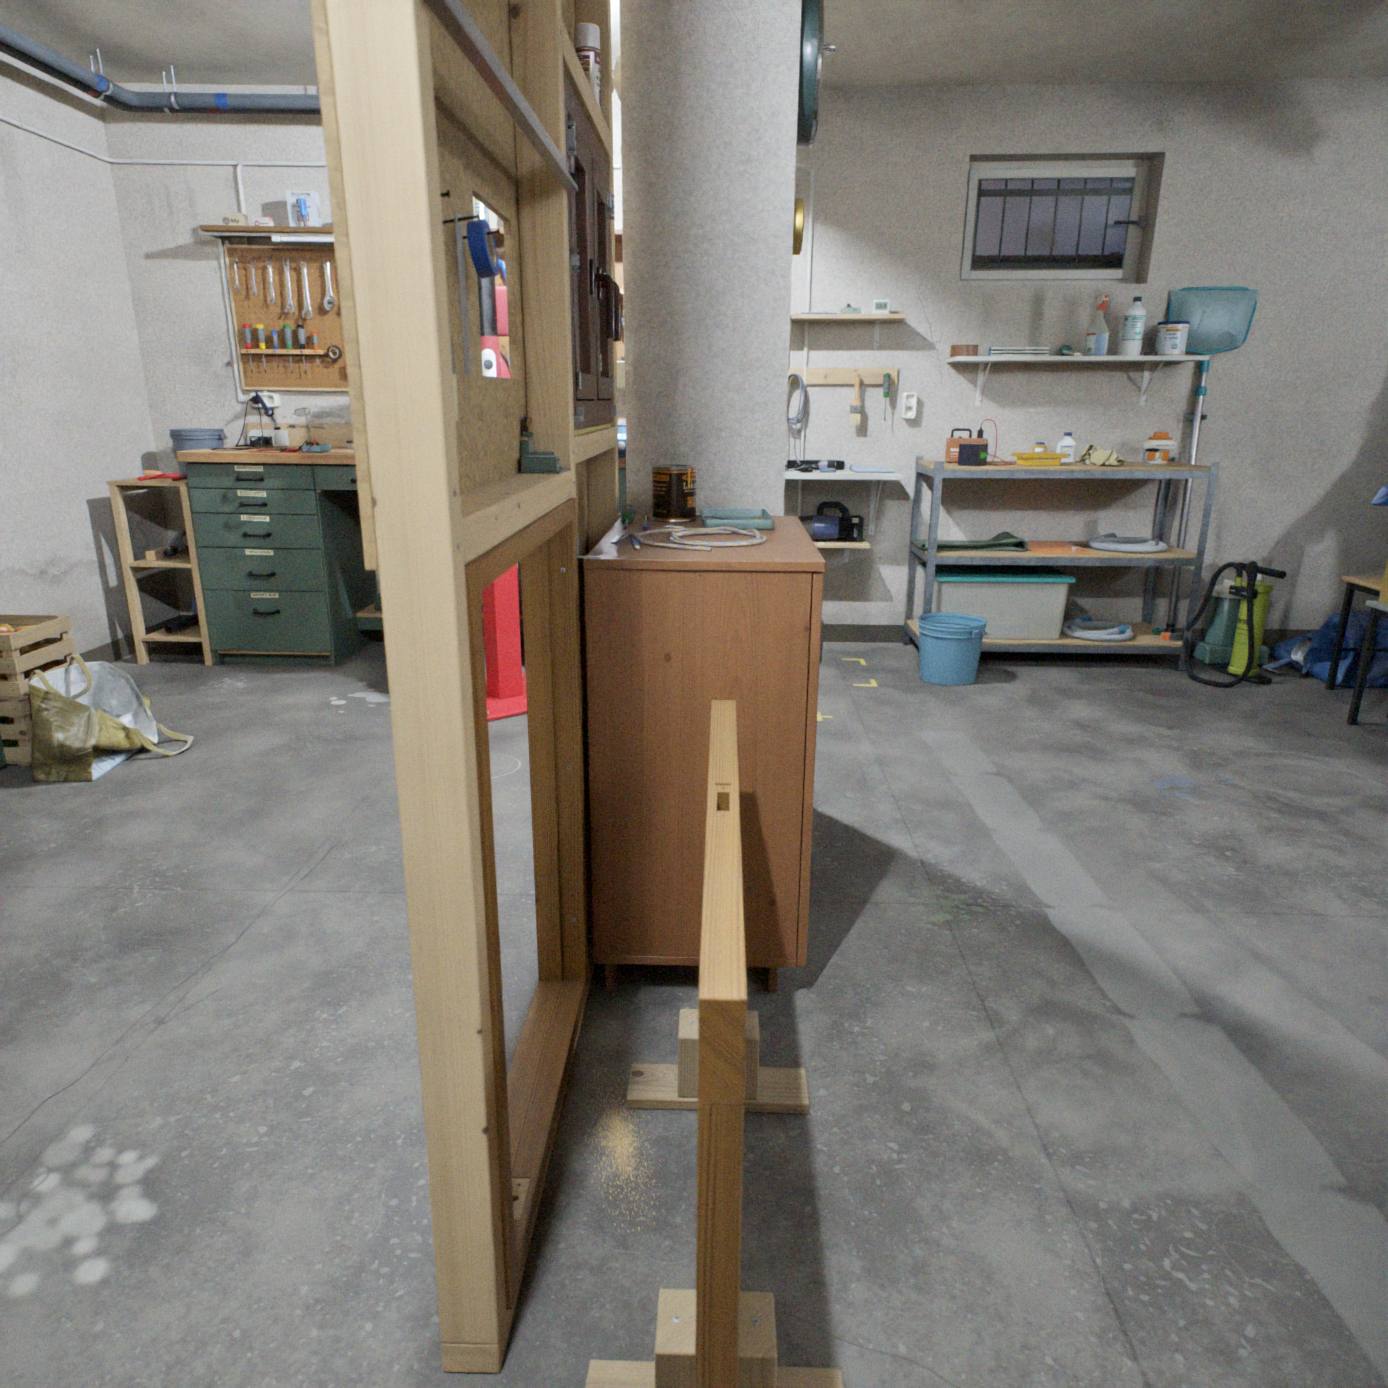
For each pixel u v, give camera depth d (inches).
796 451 177.82
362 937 84.05
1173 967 80.56
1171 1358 48.05
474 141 49.14
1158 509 178.14
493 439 53.80
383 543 35.77
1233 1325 49.81
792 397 175.20
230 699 149.66
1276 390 172.34
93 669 127.82
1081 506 178.96
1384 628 163.41
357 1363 47.43
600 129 75.83
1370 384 171.62
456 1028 41.56
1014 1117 63.58
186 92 164.90
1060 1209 56.52
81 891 91.81
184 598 189.50
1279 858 99.96
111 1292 51.22
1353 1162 60.44
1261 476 176.49
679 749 70.09
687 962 74.99
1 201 143.79
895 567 183.20
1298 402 172.79
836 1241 54.18
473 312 49.25
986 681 161.91
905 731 137.14
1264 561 180.72
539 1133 57.61
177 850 100.03
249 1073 67.30
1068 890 92.72
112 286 168.98
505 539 44.89
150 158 167.90
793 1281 51.75
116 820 107.03
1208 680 160.11
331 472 157.53
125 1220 55.56
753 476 92.73
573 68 62.44
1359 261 166.26
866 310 170.72
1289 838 104.54
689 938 74.40
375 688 155.78
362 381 34.21
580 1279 51.79
